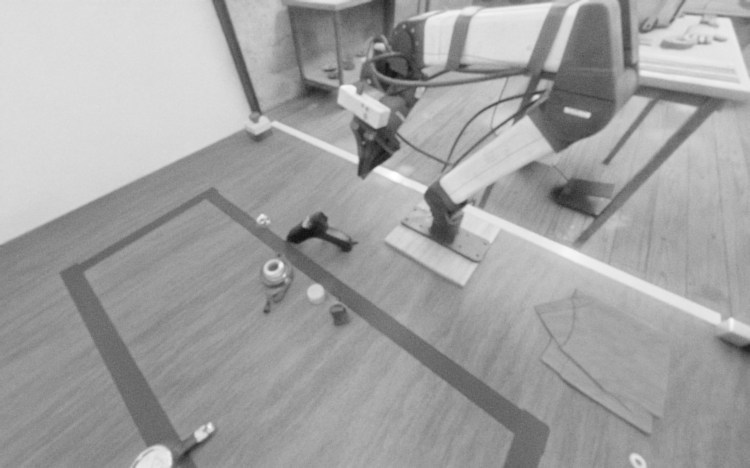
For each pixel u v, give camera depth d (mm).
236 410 412
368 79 487
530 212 1692
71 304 547
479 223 632
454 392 415
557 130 303
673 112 2452
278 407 412
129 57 691
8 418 418
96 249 643
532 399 405
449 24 340
